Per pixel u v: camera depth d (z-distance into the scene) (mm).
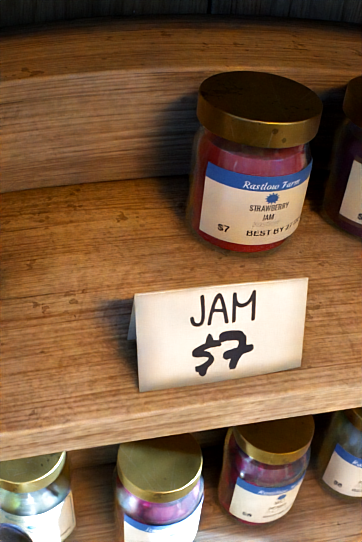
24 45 389
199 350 330
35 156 402
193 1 439
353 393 359
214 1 442
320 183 462
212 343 330
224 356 336
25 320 354
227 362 339
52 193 423
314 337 369
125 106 390
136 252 395
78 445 333
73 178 425
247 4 450
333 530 693
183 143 425
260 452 585
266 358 344
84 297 369
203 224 388
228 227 381
